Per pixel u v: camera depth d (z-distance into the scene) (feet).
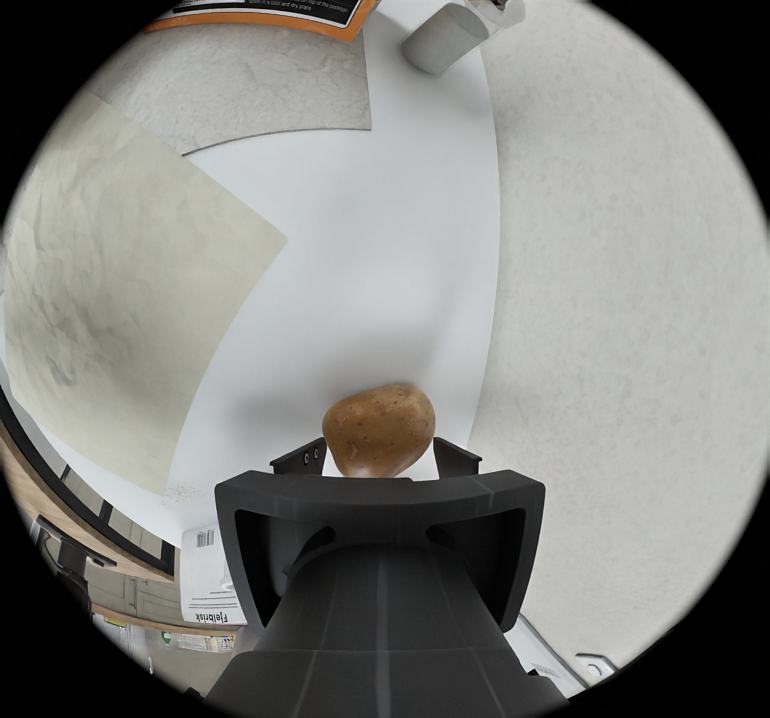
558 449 0.531
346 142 0.296
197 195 0.232
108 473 0.277
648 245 0.208
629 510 0.270
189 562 0.371
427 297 0.517
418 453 0.464
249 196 0.278
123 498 0.321
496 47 0.196
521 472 0.699
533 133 0.316
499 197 0.477
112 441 0.275
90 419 0.224
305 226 0.344
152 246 0.226
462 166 0.399
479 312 0.616
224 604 0.268
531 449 0.642
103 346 0.221
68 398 0.173
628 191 0.200
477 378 0.753
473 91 0.300
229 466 0.476
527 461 0.665
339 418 0.417
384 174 0.352
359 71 0.213
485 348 0.700
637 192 0.183
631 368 0.305
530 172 0.386
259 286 0.354
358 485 0.200
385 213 0.391
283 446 0.525
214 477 0.468
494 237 0.524
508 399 0.718
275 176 0.281
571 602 0.345
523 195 0.438
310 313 0.418
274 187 0.289
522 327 0.596
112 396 0.257
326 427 0.422
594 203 0.283
